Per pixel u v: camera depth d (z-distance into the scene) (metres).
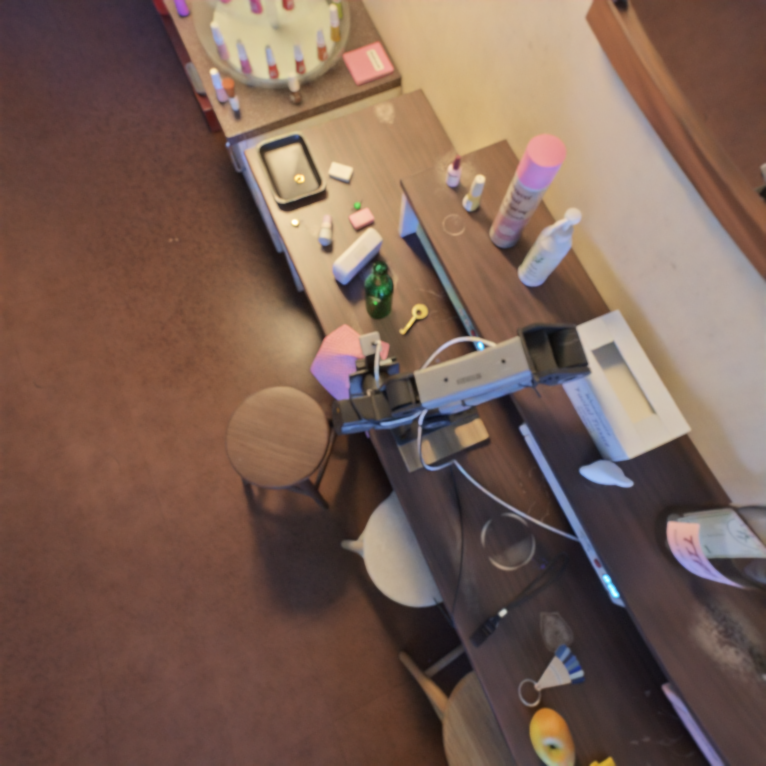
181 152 2.055
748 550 0.715
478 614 0.914
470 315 0.873
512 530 0.956
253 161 1.165
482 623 0.910
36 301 1.859
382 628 1.592
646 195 0.703
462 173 0.949
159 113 2.102
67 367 1.795
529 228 0.920
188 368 1.807
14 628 1.573
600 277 0.871
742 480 0.759
